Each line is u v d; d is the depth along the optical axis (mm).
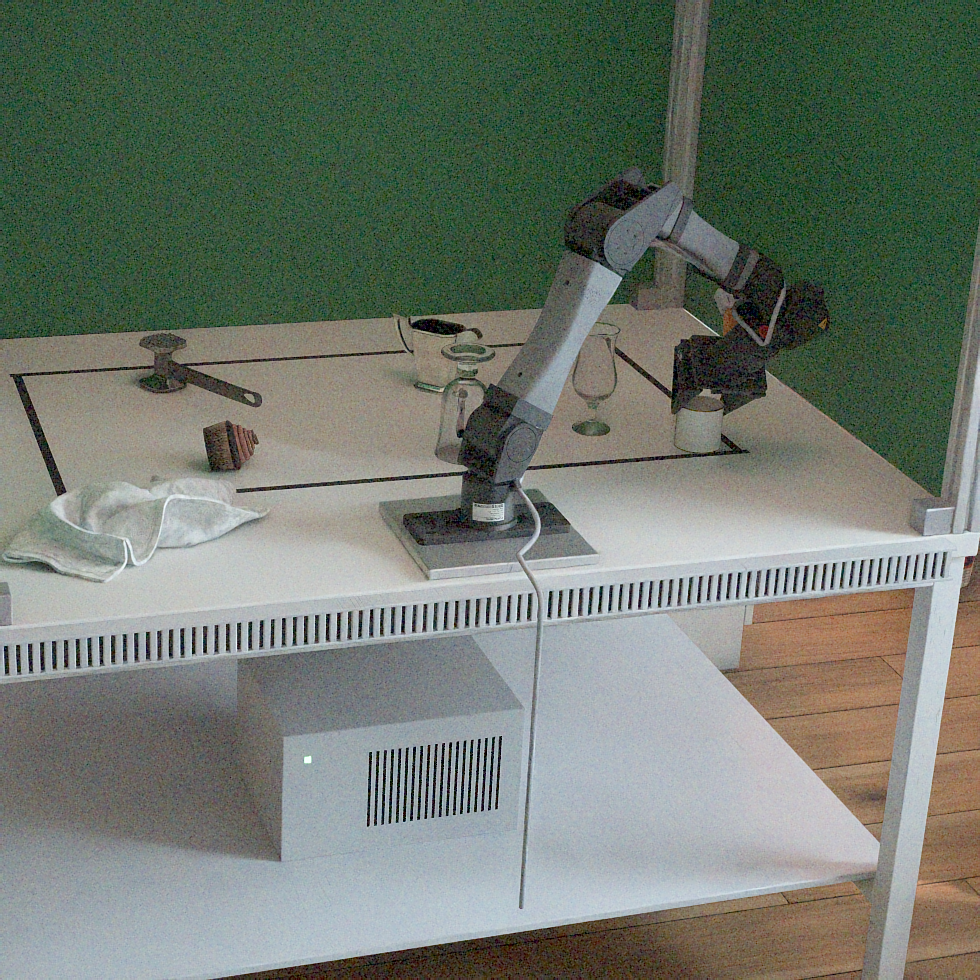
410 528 2534
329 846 2844
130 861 2814
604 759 3126
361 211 3261
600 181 3371
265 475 2717
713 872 2859
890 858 2841
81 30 3025
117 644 2304
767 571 2546
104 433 2824
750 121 3177
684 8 3269
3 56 3004
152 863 2812
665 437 2913
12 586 2381
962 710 3825
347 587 2421
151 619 2328
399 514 2588
